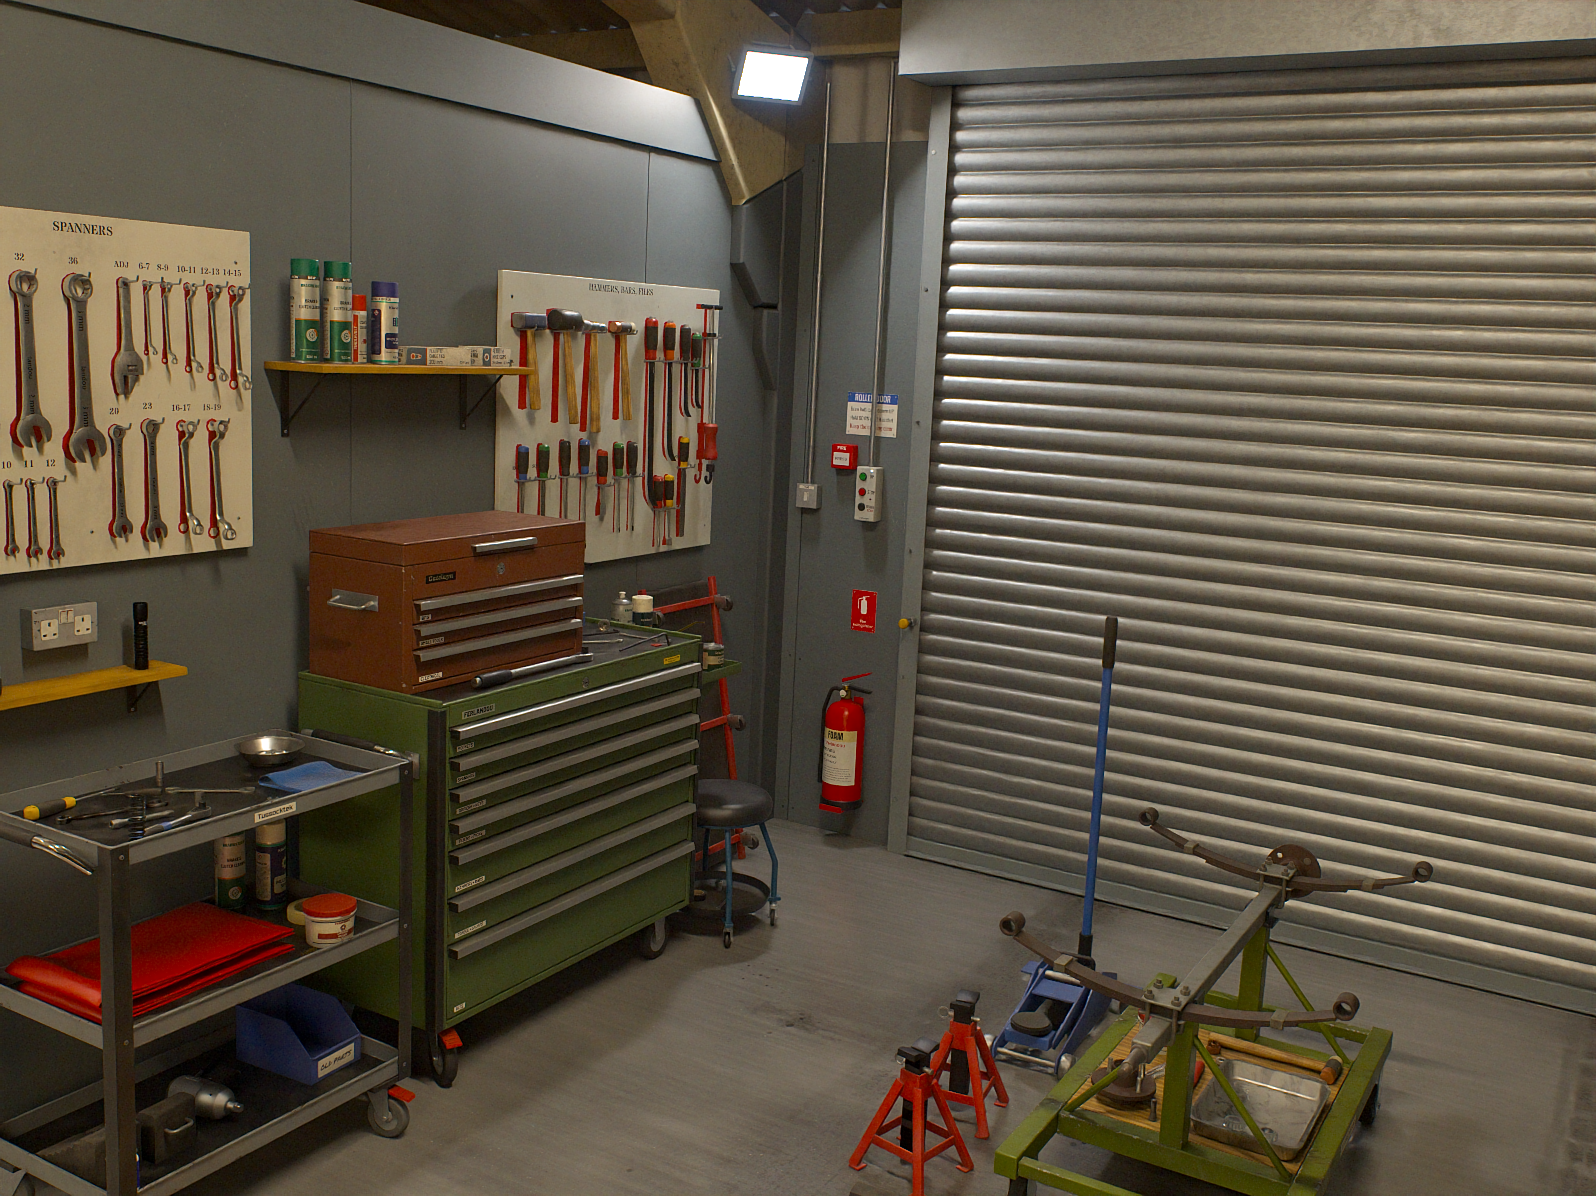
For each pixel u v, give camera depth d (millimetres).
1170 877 4966
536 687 3714
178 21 3228
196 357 3351
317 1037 3488
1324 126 4458
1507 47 4030
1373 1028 3733
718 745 5236
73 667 3216
